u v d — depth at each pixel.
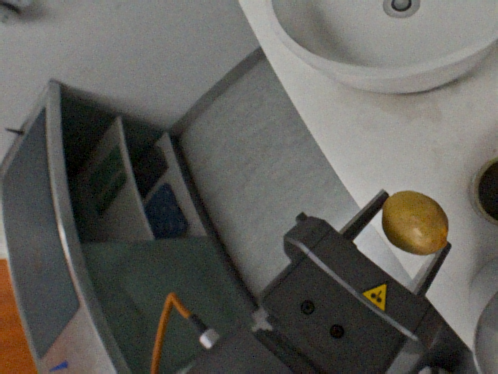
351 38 0.453
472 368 1.005
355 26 0.459
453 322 0.394
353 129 0.449
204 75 1.214
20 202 0.425
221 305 0.945
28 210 0.422
